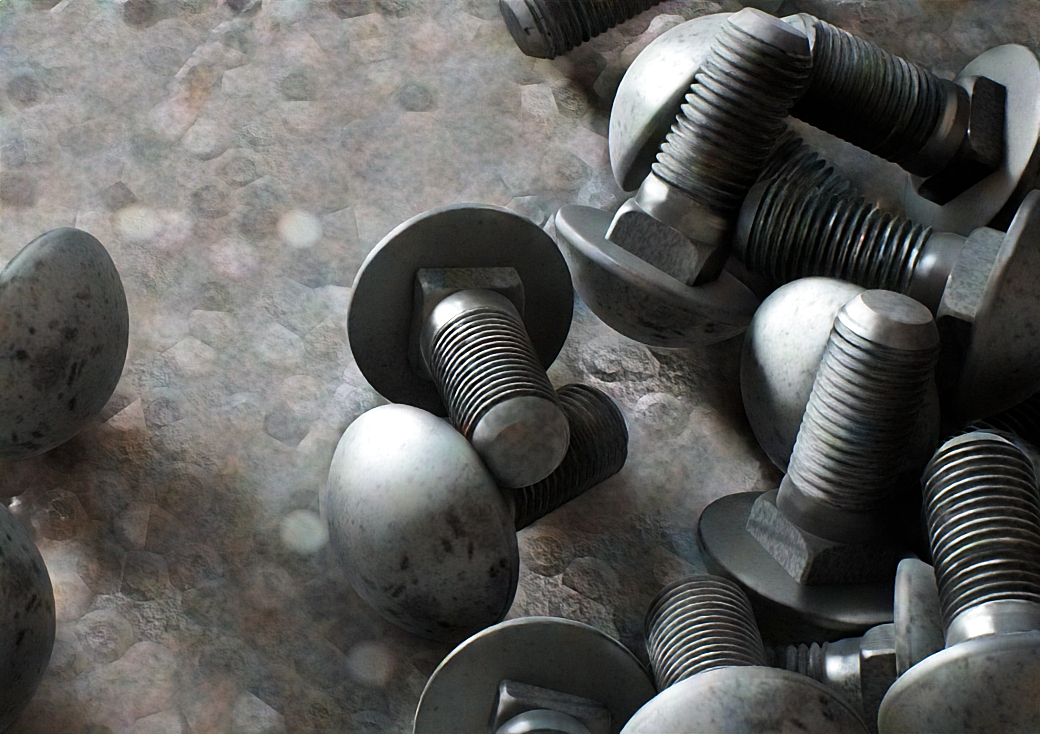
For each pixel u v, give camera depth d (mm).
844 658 336
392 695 353
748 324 373
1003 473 327
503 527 338
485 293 361
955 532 324
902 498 378
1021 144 383
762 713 300
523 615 362
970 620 316
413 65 412
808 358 359
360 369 371
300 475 371
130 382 376
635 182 395
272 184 397
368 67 411
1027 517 324
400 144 404
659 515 372
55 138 398
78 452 369
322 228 394
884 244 363
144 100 404
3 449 355
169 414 374
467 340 352
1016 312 350
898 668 324
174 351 380
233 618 357
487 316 356
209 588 360
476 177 402
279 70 409
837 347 344
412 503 338
